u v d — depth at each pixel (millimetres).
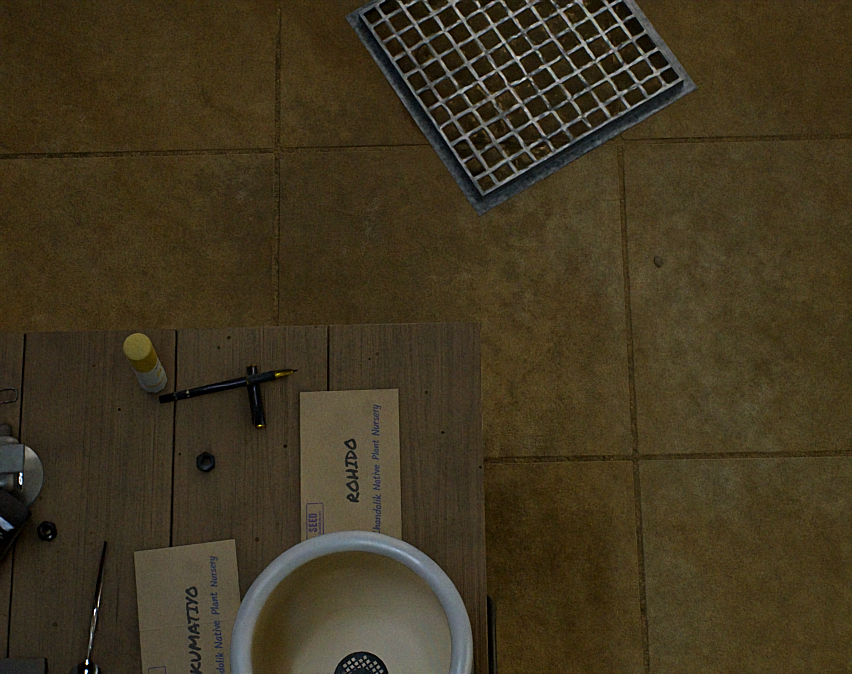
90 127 2778
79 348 1869
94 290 2701
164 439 1839
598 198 2729
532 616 2547
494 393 2643
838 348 2654
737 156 2745
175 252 2716
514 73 2792
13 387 1857
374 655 1752
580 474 2605
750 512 2585
